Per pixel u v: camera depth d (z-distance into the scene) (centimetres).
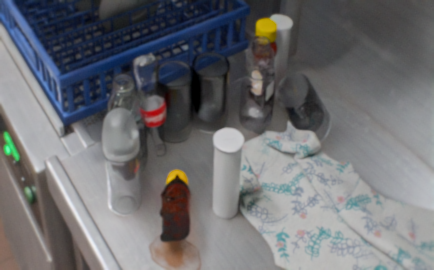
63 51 124.4
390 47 114.6
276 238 100.1
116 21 138.6
